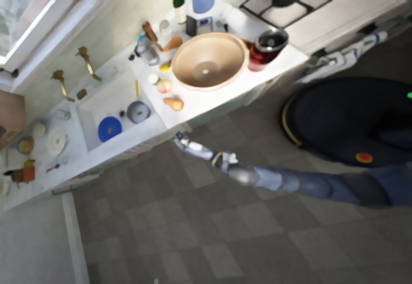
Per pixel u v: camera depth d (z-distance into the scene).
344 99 0.865
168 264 1.334
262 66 0.572
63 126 1.243
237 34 0.712
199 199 1.323
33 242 1.502
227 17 0.754
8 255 1.316
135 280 1.444
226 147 1.307
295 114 0.956
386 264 0.815
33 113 1.290
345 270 0.875
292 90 1.169
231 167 0.486
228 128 1.331
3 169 1.335
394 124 0.718
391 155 0.746
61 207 1.917
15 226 1.460
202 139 1.418
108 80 1.097
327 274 0.903
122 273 1.521
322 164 1.008
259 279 1.038
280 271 0.998
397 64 0.943
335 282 0.883
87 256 1.771
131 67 1.010
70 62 0.963
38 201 1.744
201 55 0.750
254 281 1.048
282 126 1.082
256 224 1.106
